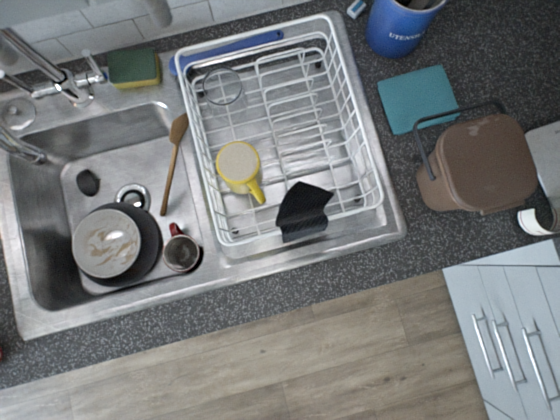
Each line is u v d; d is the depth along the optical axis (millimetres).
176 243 923
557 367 981
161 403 1611
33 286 786
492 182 620
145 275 948
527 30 848
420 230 792
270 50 842
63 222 943
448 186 634
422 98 816
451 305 1662
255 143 818
